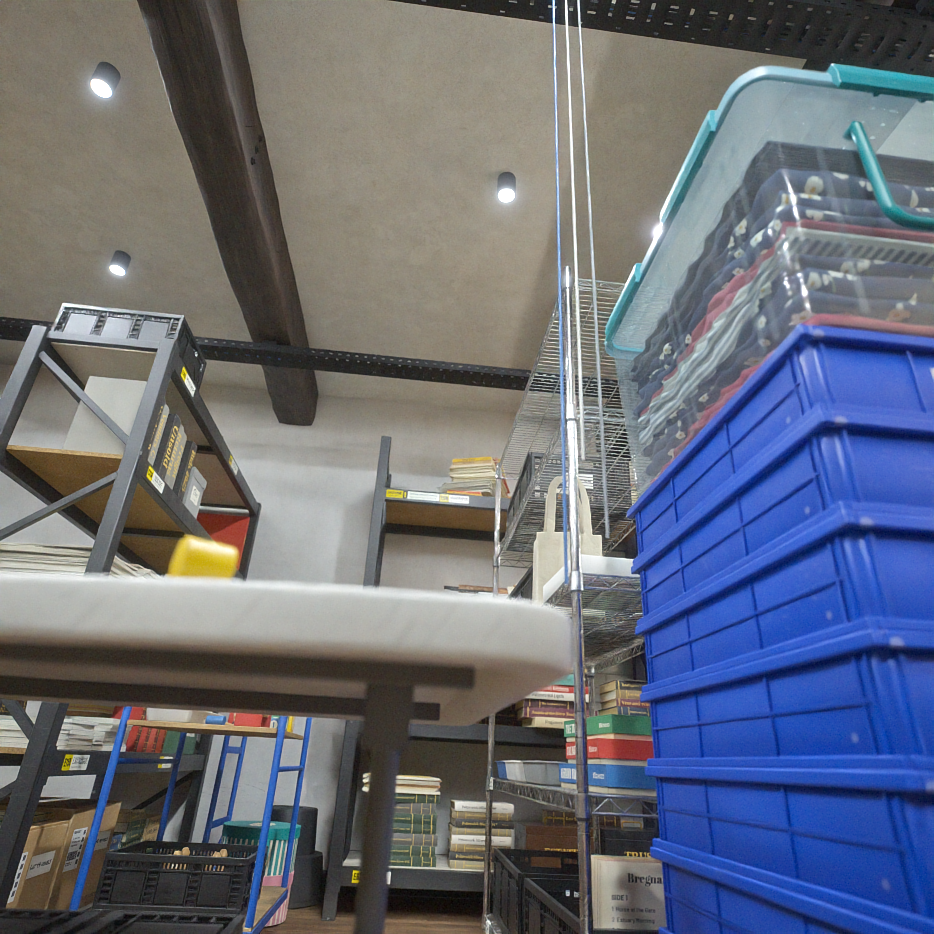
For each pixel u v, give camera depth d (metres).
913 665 0.581
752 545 0.820
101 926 0.803
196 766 3.231
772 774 0.712
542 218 3.001
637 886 1.214
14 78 2.499
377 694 0.511
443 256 3.258
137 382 2.485
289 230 3.149
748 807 0.775
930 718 0.561
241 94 2.343
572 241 3.121
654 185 2.801
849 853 0.599
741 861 0.780
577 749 1.254
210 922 0.856
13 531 2.105
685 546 1.023
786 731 0.713
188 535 2.897
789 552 0.718
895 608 0.604
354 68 2.395
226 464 3.305
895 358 0.745
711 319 1.066
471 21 2.223
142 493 2.601
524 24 2.223
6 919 0.819
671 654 1.040
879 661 0.585
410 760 3.565
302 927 2.561
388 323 3.779
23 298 3.738
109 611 0.393
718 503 0.899
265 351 3.509
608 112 2.503
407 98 2.492
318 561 4.015
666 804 1.008
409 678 0.512
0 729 1.912
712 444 0.959
